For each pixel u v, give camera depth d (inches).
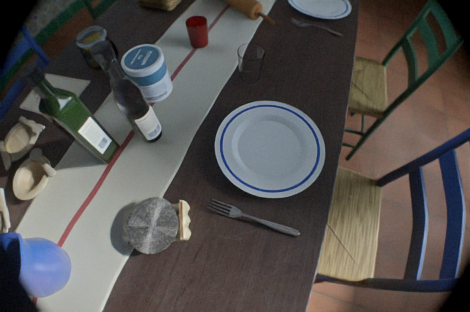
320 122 22.26
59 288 14.11
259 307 14.92
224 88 24.35
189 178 19.44
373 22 81.68
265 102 22.50
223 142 20.38
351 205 30.20
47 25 75.34
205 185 19.15
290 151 20.49
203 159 20.31
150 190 18.88
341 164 52.64
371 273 26.05
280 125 21.84
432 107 61.54
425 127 57.99
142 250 15.78
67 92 13.87
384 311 37.95
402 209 47.36
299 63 26.29
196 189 18.98
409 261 21.17
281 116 21.89
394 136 56.45
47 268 12.94
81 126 15.58
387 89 64.36
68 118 14.27
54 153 20.57
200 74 25.33
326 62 26.46
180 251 16.67
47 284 12.75
